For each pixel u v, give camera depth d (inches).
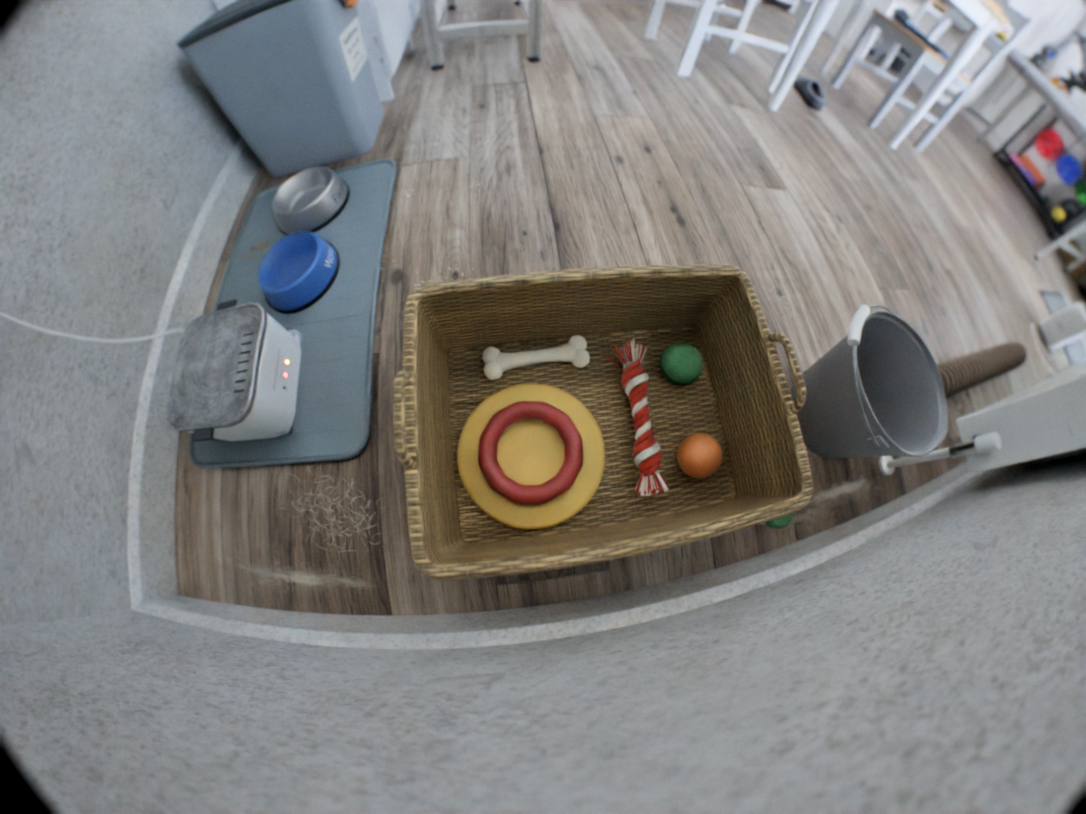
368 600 16.65
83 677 3.64
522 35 38.14
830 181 31.55
